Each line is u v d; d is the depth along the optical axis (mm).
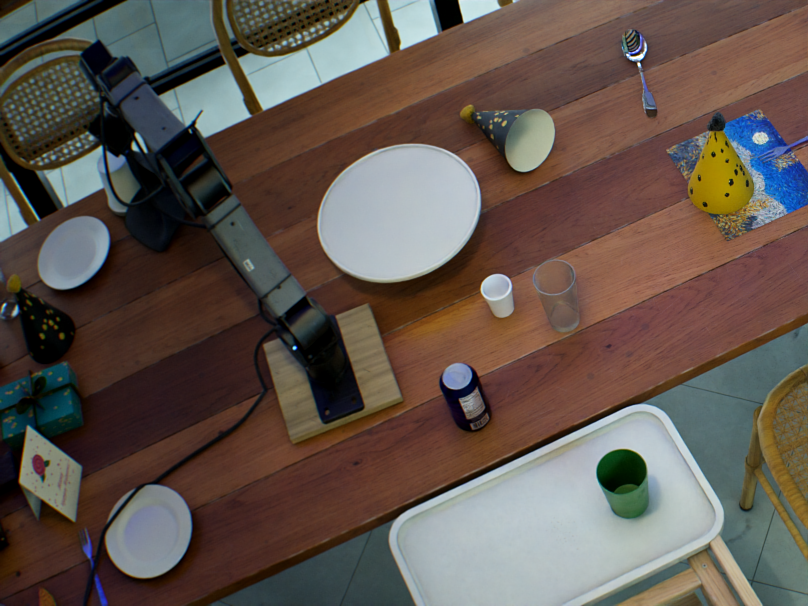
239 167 2367
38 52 2413
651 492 2015
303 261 2244
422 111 2438
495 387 2103
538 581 1929
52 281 2199
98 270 2233
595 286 2214
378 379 2088
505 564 1944
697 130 2404
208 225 1928
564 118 2423
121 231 2284
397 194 2209
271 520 1961
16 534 1919
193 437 2041
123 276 2225
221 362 2125
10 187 2539
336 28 2815
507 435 2054
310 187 2338
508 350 2143
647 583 2701
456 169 2239
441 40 2542
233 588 1907
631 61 2502
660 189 2328
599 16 2572
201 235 2277
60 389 2034
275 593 2665
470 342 2151
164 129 1891
